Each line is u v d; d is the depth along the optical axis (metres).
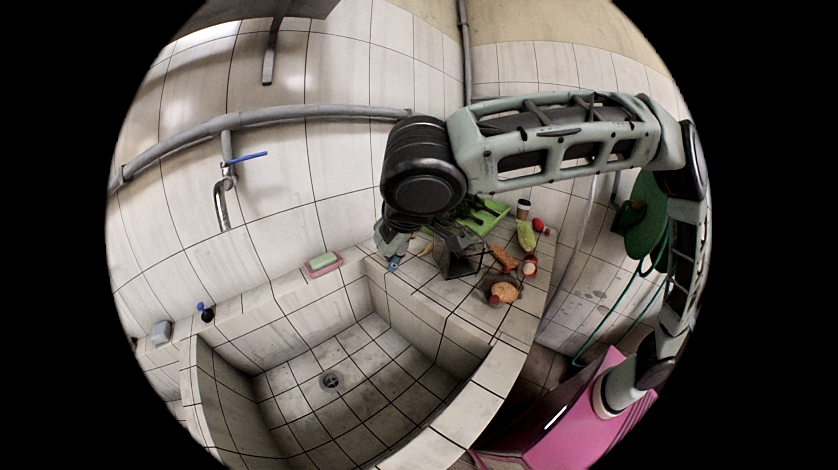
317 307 0.446
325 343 0.483
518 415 0.408
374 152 0.533
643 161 0.066
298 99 0.316
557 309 0.739
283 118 0.285
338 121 0.415
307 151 0.387
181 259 0.188
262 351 0.325
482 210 0.869
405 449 0.106
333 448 0.170
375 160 0.546
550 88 0.469
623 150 0.079
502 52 0.526
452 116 0.142
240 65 0.167
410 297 0.397
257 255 0.360
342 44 0.312
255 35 0.143
